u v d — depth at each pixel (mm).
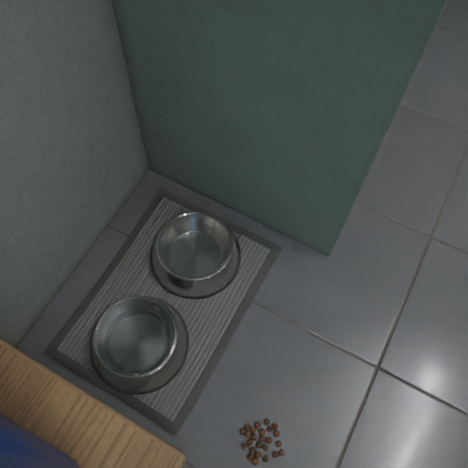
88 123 809
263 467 829
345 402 876
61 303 959
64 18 652
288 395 882
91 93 780
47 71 668
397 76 577
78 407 434
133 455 416
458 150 1126
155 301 891
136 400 867
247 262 987
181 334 882
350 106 651
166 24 702
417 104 1187
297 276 985
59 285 966
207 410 870
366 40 559
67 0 642
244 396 881
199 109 825
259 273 977
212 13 642
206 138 884
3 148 657
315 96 668
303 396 881
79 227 935
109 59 783
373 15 530
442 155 1119
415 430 856
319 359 911
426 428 857
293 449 842
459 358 912
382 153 1122
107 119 856
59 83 701
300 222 953
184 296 944
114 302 949
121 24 751
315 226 937
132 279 970
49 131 728
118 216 1047
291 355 914
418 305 958
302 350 918
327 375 898
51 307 956
